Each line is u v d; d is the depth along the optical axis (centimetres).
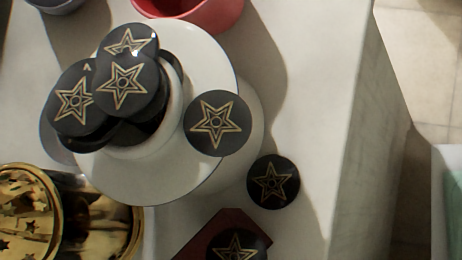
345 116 54.5
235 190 52.9
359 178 73.2
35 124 54.8
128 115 38.3
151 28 41.9
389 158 105.7
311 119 54.5
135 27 41.8
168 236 51.8
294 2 57.5
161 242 51.7
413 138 146.2
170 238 51.8
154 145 40.1
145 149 39.9
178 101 41.0
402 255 138.9
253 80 55.6
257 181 52.3
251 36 56.7
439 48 152.1
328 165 53.3
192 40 44.9
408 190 142.9
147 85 39.2
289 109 54.7
